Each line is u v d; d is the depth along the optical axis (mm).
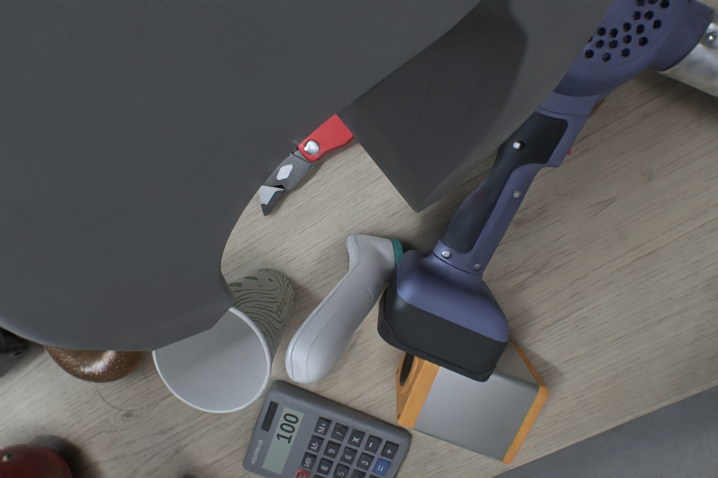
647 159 276
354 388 349
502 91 59
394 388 344
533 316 313
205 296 59
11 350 344
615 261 296
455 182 100
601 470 333
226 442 380
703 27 192
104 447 400
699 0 250
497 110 63
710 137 268
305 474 354
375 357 339
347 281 238
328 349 192
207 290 57
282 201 315
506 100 60
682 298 296
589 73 172
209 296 61
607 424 328
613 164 280
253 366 278
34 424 404
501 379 254
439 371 258
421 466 360
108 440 397
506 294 312
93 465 408
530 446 342
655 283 296
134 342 66
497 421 262
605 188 284
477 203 223
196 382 255
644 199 283
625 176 281
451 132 76
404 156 93
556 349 318
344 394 352
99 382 345
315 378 190
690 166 274
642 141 274
